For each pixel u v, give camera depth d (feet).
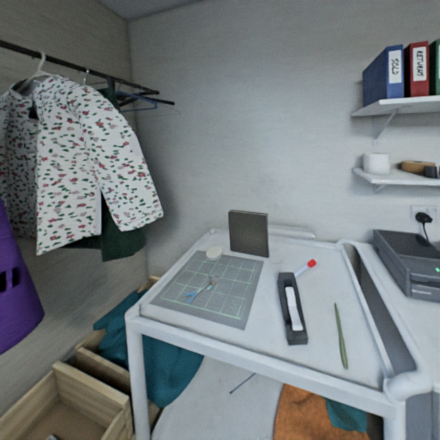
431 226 2.136
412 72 1.499
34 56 1.497
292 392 1.747
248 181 2.736
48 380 1.823
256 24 2.560
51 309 2.092
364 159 2.042
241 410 1.685
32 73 2.015
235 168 2.782
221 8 2.689
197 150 2.948
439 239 2.122
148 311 1.418
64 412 1.796
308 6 2.359
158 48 3.036
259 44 2.565
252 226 2.042
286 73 2.487
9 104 1.471
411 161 2.034
